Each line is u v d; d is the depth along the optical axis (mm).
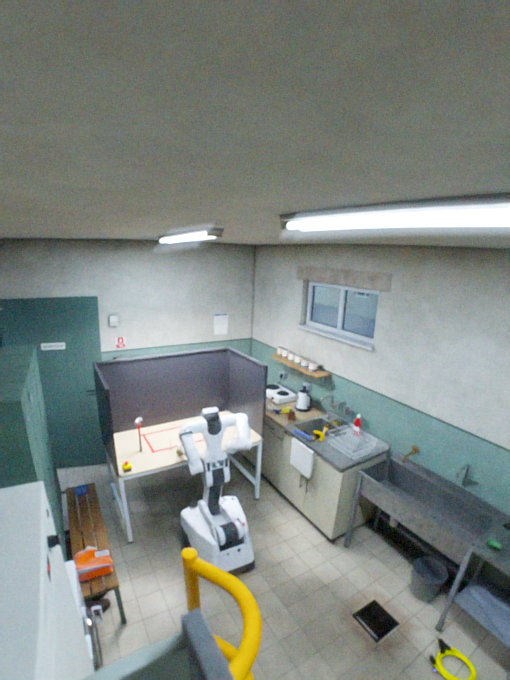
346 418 3468
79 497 2803
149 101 392
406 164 599
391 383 2932
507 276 1992
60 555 947
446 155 520
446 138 450
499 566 1744
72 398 3689
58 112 413
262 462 3905
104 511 3230
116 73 324
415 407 2733
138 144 560
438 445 2562
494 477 2168
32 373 2120
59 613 710
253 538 3049
